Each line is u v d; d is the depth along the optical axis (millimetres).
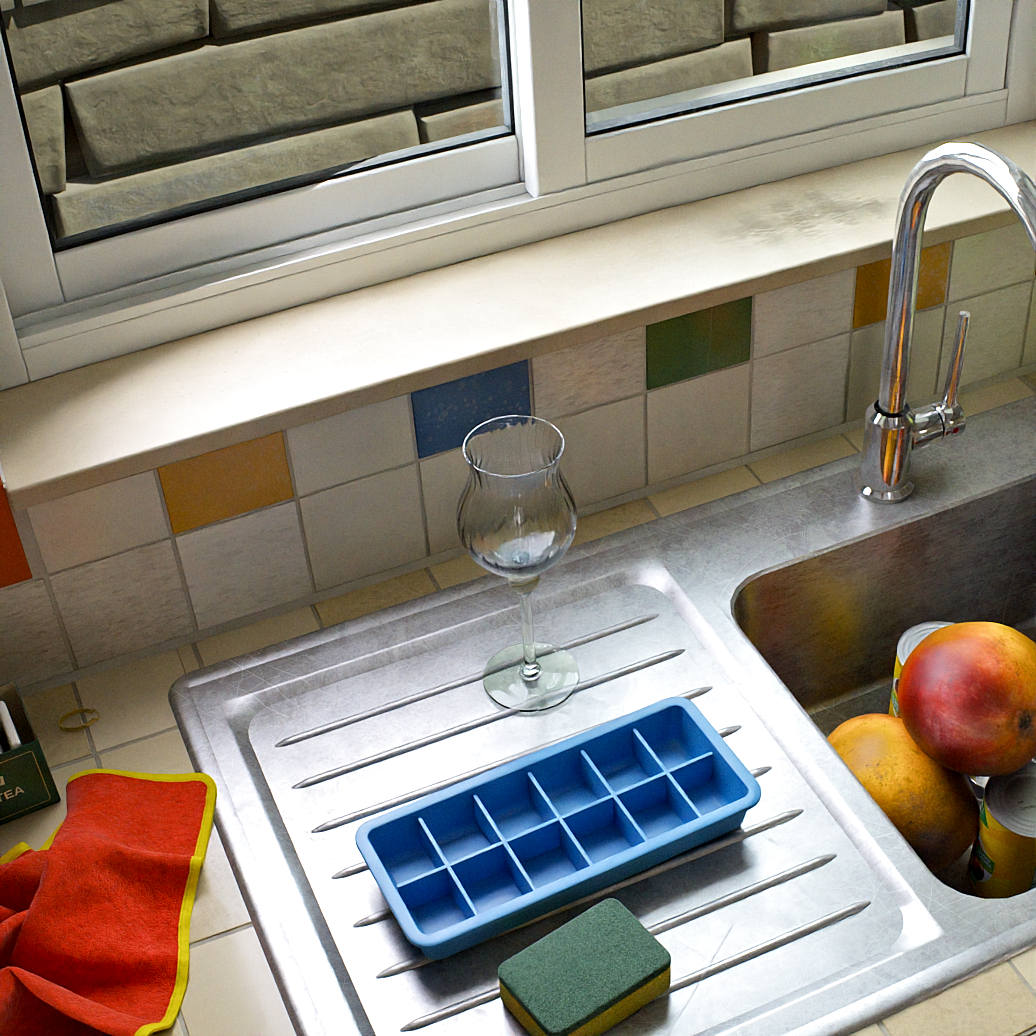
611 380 1300
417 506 1290
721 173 1386
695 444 1382
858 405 1441
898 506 1361
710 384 1349
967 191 1394
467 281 1301
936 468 1398
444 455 1272
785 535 1337
